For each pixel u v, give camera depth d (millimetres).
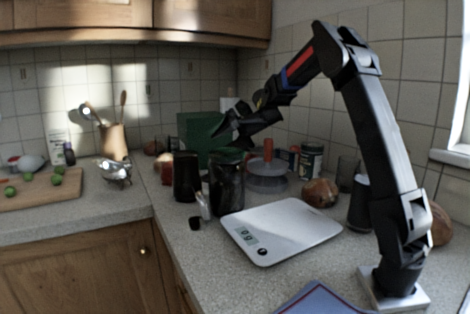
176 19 748
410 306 248
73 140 940
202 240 437
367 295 288
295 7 815
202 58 1145
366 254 378
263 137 1133
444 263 324
